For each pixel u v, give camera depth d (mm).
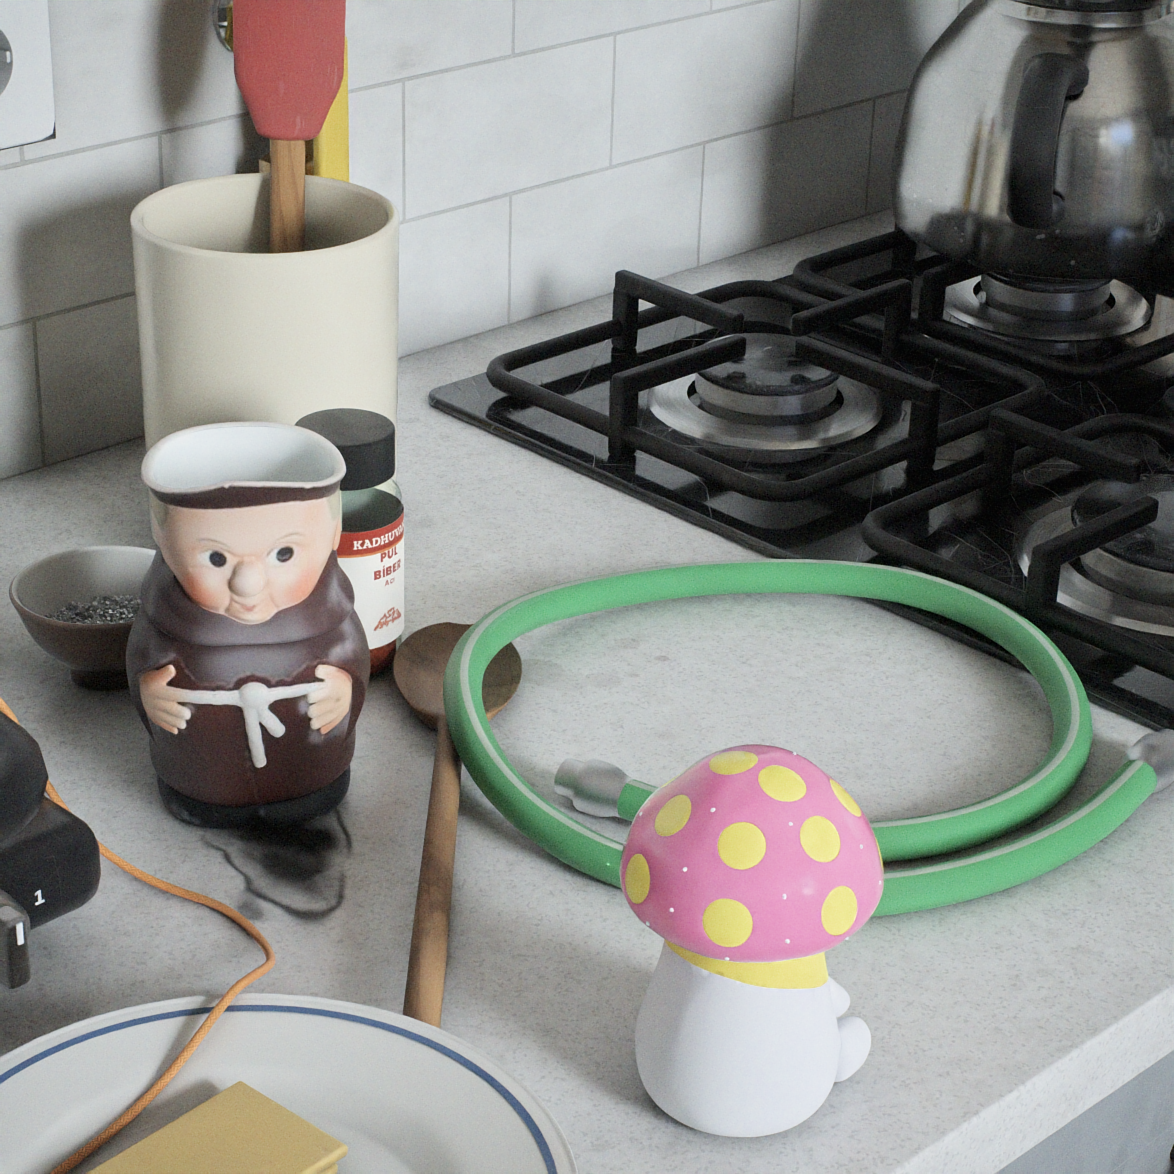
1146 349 1365
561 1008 864
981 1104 824
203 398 1105
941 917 919
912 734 1036
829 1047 804
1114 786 969
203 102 1238
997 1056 847
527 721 1037
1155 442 1295
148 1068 803
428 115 1340
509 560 1168
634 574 1123
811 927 756
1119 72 1347
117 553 1076
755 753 777
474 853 948
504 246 1411
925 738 1033
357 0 1282
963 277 1404
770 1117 794
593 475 1248
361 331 1107
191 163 1245
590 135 1428
